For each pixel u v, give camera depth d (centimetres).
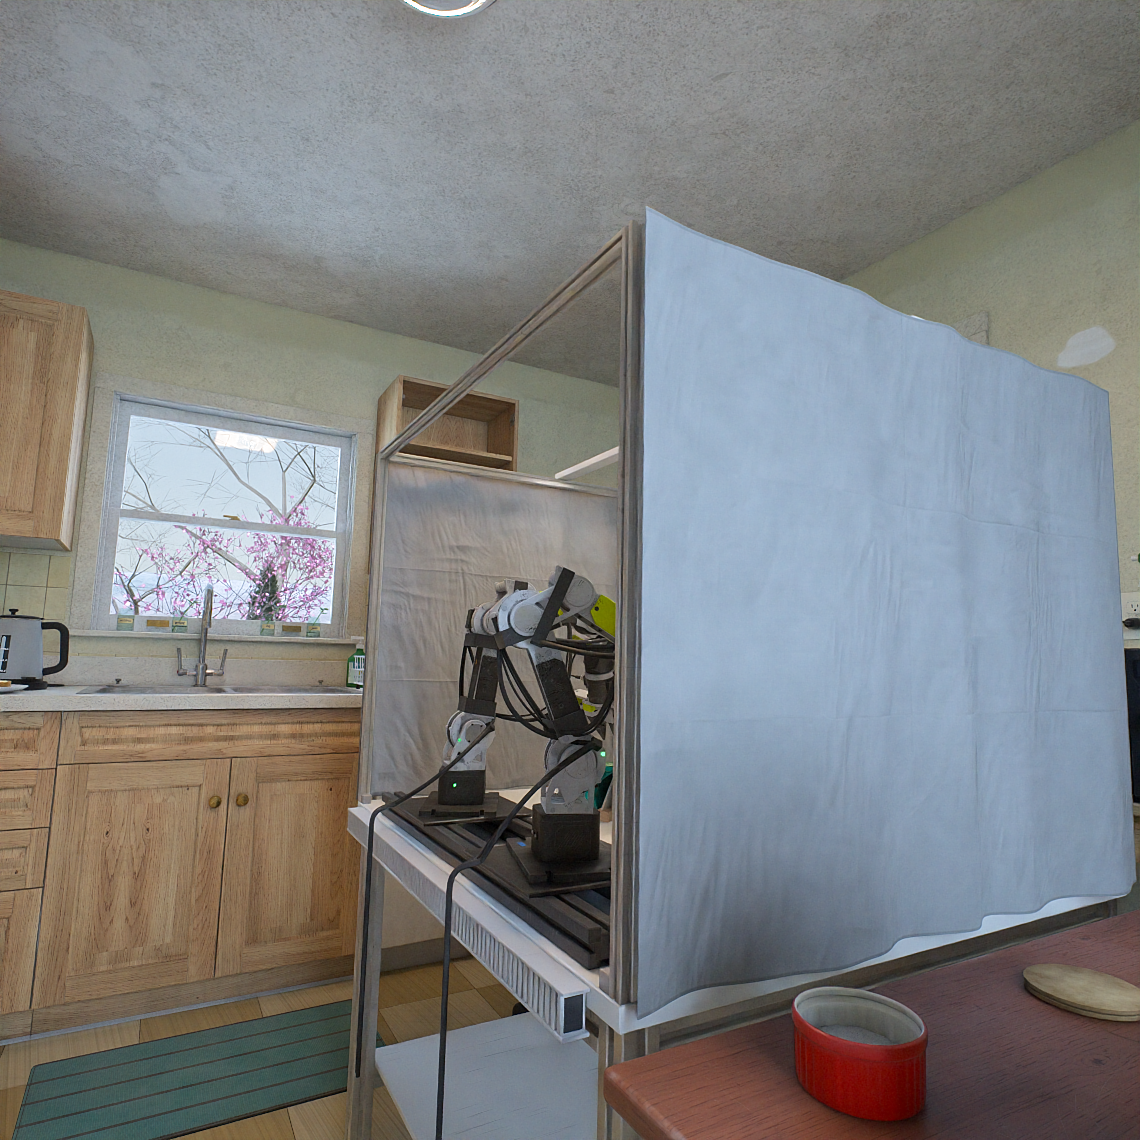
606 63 170.5
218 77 177.5
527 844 99.2
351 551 297.0
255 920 215.6
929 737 87.3
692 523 72.7
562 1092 135.7
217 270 267.7
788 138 193.3
